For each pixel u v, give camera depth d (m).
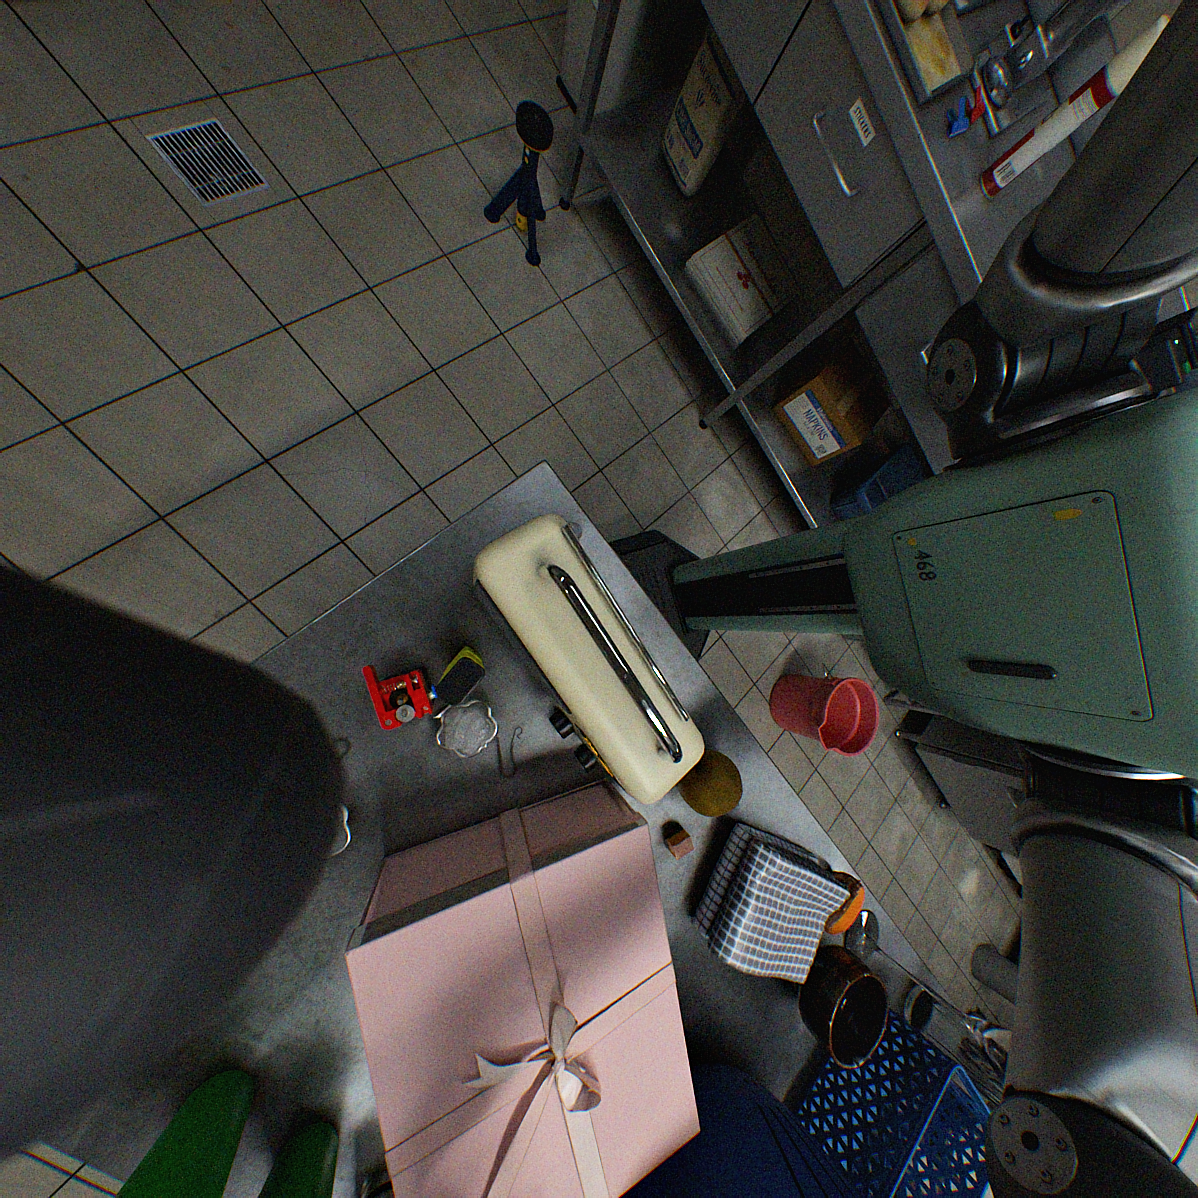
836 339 1.555
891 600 0.441
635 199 1.228
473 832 0.373
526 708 0.409
